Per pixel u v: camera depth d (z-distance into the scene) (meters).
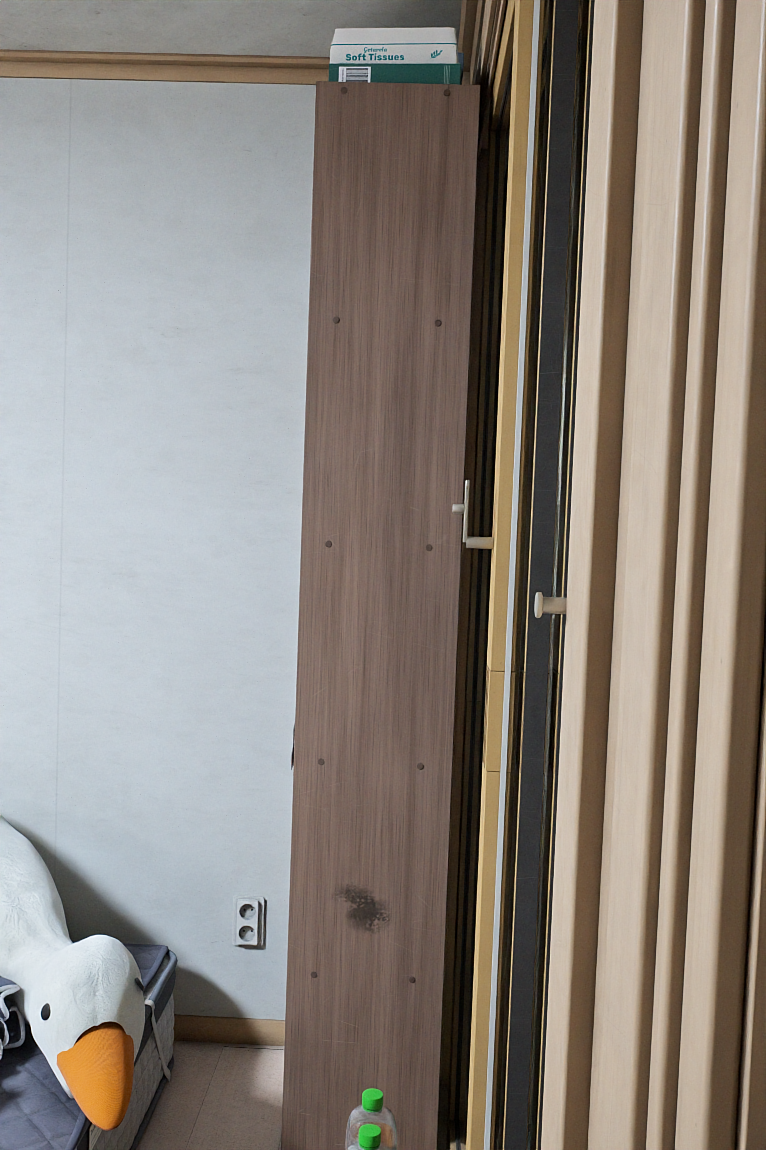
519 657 1.638
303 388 2.460
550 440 1.407
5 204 2.461
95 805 2.530
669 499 0.315
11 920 2.069
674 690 0.310
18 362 2.480
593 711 0.449
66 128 2.447
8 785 2.535
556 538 1.607
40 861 2.248
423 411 1.878
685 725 0.304
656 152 0.340
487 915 1.444
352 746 1.915
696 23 0.307
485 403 1.961
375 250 1.866
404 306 1.870
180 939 2.541
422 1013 1.937
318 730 1.915
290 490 2.474
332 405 1.883
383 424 1.882
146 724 2.516
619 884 0.353
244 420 2.469
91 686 2.515
